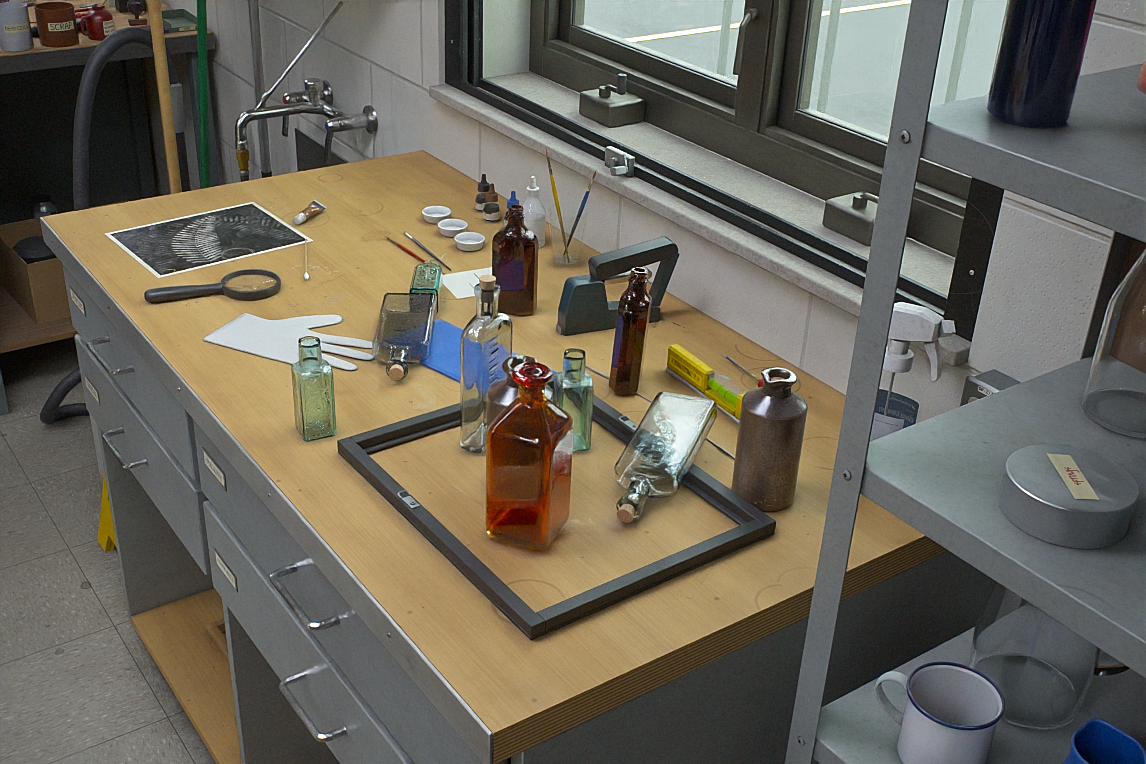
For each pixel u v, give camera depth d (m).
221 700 2.254
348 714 1.439
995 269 1.390
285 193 2.178
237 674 1.895
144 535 2.385
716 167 1.954
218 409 1.539
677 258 1.763
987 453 1.111
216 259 1.925
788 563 1.312
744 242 1.696
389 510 1.368
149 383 1.801
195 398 1.566
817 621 1.185
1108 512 0.976
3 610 2.579
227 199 2.143
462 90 2.254
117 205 2.101
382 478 1.390
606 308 1.750
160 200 2.128
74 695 2.375
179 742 2.282
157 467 1.888
